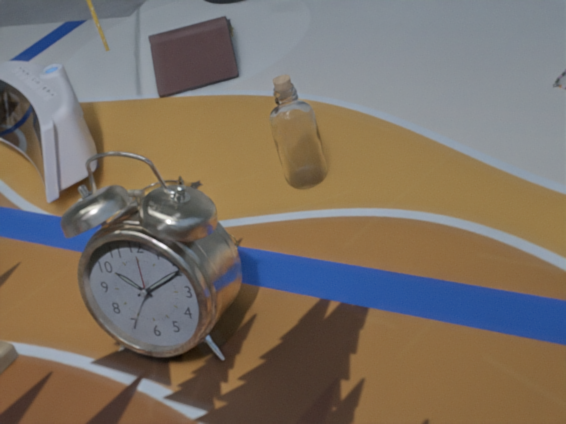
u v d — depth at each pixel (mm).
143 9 1205
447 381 519
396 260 624
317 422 515
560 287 564
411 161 729
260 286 634
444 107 792
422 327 561
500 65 835
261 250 671
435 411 502
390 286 602
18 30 1251
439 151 732
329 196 713
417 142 752
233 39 1041
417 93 826
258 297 624
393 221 664
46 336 641
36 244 752
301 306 605
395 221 664
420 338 554
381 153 750
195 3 1178
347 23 1004
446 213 658
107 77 1030
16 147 872
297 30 1020
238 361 573
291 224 691
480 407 497
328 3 1069
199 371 574
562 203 636
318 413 520
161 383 572
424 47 906
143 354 600
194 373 573
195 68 951
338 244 656
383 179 716
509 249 607
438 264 610
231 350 584
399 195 691
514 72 818
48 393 589
